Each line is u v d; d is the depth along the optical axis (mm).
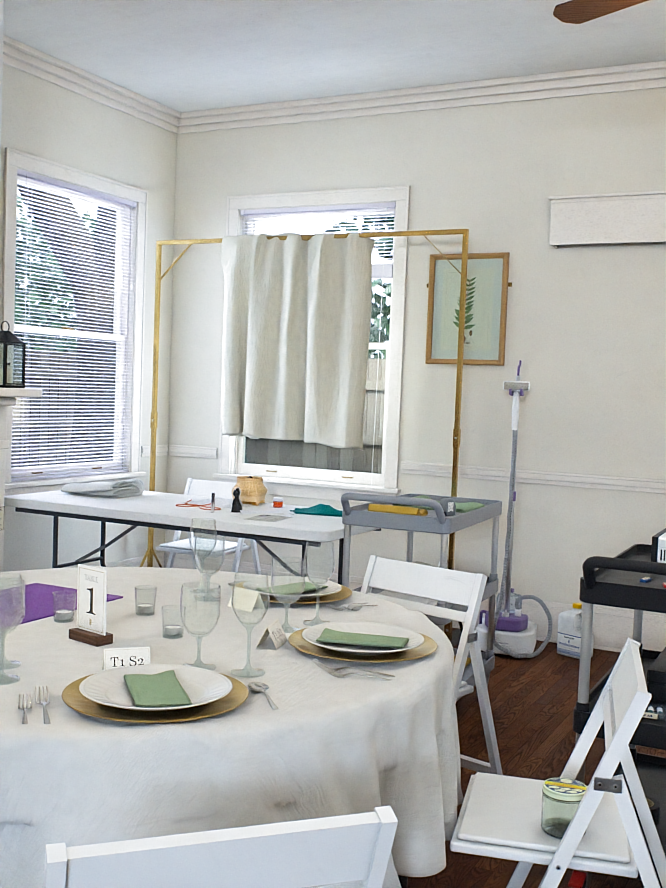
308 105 6113
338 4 4570
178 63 5500
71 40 5193
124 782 1632
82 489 5215
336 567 6186
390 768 1932
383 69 5469
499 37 4913
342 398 5663
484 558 5759
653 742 2533
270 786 1737
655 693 2814
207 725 1705
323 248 5689
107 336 6197
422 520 3803
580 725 2615
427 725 2027
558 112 5492
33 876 1608
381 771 1909
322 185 6149
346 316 5656
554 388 5548
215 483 5846
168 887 1260
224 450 6509
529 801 2251
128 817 1631
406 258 5904
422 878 2814
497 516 4454
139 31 5021
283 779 1749
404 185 5890
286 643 2297
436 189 5821
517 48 5059
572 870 2896
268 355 5903
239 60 5410
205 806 1686
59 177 5656
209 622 2471
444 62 5315
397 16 4689
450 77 5564
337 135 6094
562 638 5305
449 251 5797
